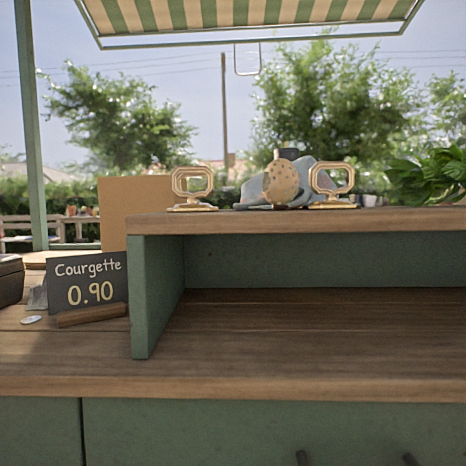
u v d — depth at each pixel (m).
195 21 1.477
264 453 0.275
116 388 0.266
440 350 0.300
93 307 0.404
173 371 0.272
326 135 10.715
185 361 0.289
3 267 0.447
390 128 11.434
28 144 1.015
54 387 0.269
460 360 0.280
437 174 0.346
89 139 16.670
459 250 0.511
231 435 0.275
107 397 0.279
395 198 5.614
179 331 0.363
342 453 0.271
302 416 0.270
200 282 0.540
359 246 0.519
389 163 0.405
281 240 0.525
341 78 11.069
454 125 15.118
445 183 0.375
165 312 0.372
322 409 0.268
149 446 0.281
